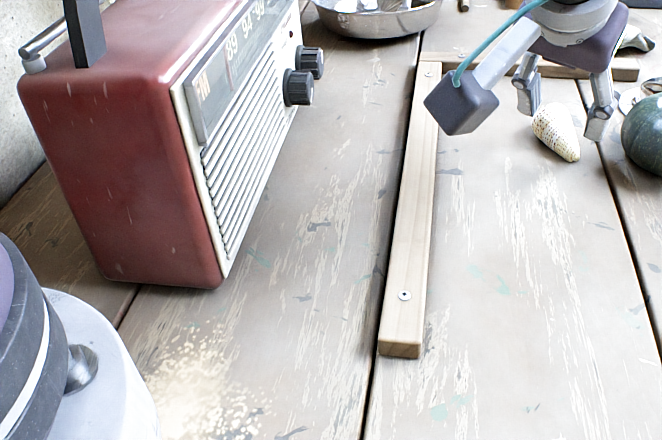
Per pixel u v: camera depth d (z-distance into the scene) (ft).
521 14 0.814
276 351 0.958
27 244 1.225
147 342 0.991
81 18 0.779
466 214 1.193
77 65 0.809
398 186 1.299
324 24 1.936
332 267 1.102
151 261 1.021
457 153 1.368
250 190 1.150
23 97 0.819
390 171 1.330
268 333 0.989
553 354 0.908
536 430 0.809
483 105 0.837
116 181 0.901
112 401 0.722
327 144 1.440
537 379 0.875
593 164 1.296
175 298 1.069
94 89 0.790
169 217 0.936
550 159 1.323
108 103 0.800
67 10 0.770
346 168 1.353
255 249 1.158
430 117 1.418
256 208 1.261
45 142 0.870
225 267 1.040
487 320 0.974
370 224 1.191
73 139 0.856
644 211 1.157
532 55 1.074
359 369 0.918
